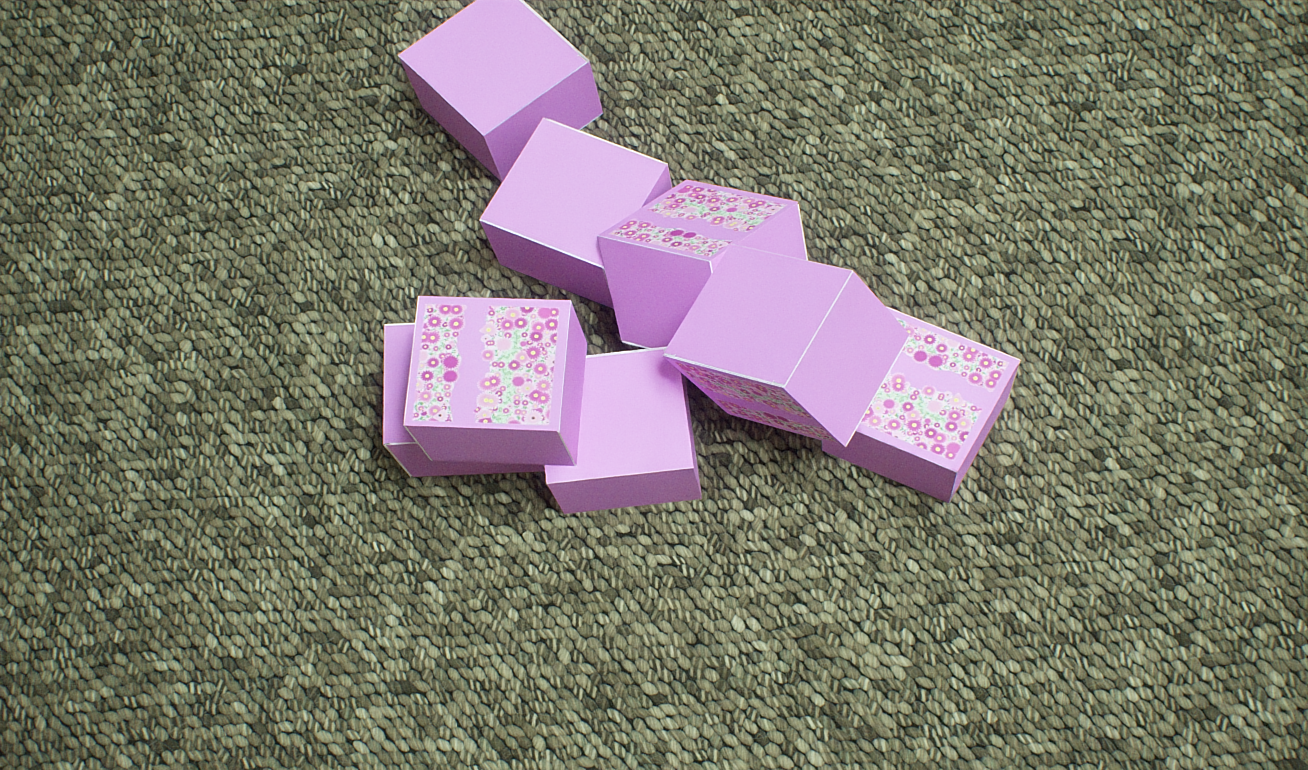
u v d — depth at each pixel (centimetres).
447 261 122.1
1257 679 110.1
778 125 123.1
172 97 127.2
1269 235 118.2
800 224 112.2
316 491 118.1
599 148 115.3
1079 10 123.9
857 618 113.0
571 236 113.7
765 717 111.7
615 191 114.3
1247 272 117.6
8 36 129.7
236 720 114.1
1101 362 116.6
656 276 110.5
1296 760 108.6
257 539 117.5
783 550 114.6
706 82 124.5
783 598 113.8
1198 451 114.5
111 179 125.8
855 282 103.8
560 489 110.7
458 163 124.1
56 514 119.0
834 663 112.3
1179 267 118.1
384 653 114.7
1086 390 116.2
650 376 110.6
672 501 116.0
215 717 114.3
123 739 114.3
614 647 113.7
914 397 109.0
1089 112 121.7
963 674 111.5
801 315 103.4
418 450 112.0
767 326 104.0
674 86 124.6
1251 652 110.6
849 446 112.6
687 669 112.9
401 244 122.7
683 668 113.0
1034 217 119.8
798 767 110.7
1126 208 119.5
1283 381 115.3
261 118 126.2
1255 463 114.0
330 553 116.8
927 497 114.9
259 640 115.5
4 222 125.4
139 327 122.4
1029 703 110.7
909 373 109.4
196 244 123.8
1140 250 118.6
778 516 115.3
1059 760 109.6
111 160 126.2
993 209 120.2
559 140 115.7
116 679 115.5
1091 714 110.3
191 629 116.1
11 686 115.9
